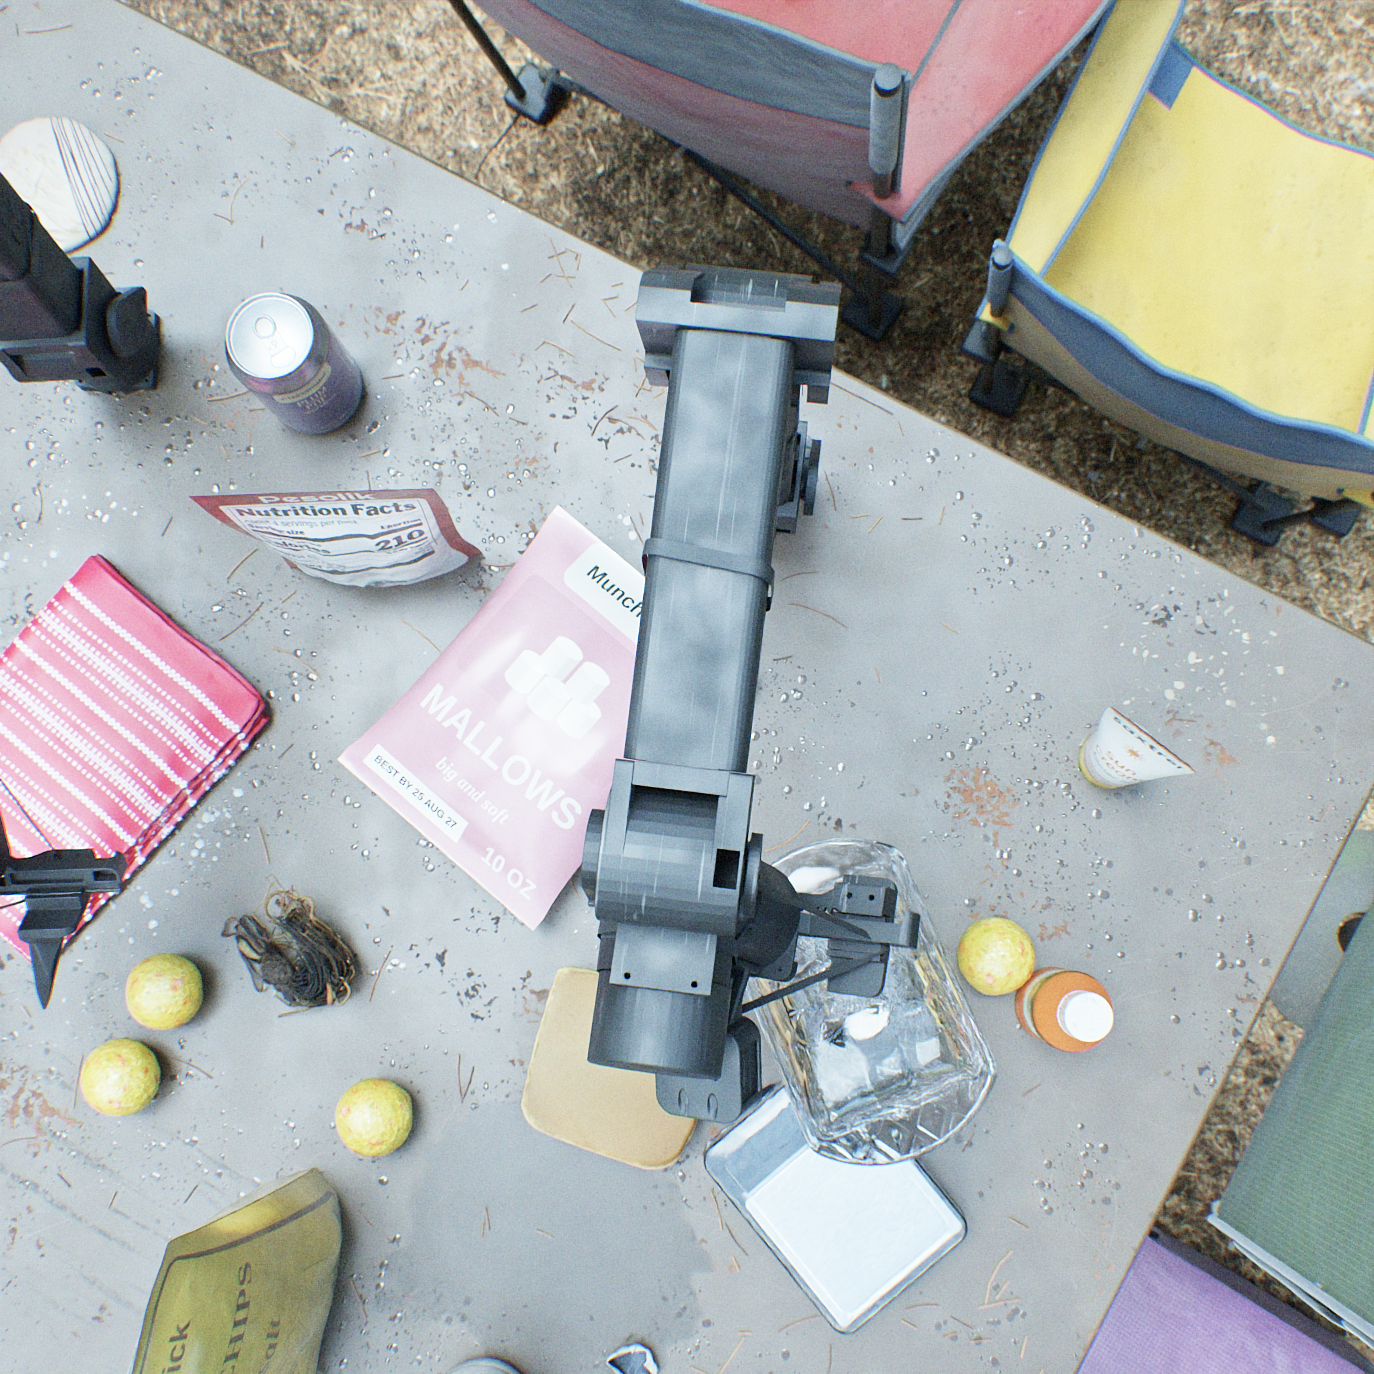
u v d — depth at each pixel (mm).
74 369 1111
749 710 745
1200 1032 1148
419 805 1147
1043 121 2237
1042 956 1158
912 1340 1134
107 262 1238
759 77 1389
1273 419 1540
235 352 1103
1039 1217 1139
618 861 736
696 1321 1141
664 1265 1146
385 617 1201
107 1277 1159
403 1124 1127
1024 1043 1152
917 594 1188
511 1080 1163
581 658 1126
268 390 1109
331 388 1146
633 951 787
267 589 1207
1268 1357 1789
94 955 1183
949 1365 1131
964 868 1166
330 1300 1119
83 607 1191
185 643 1181
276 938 1180
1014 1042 1152
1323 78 2229
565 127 2262
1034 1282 1135
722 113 1492
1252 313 1961
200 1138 1167
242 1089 1169
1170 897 1159
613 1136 1115
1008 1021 1154
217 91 1248
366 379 1220
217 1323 933
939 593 1187
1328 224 1961
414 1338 1147
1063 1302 1133
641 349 1215
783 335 743
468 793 1127
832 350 758
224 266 1234
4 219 978
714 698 742
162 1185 1165
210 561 1210
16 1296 1160
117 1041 1147
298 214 1236
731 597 744
